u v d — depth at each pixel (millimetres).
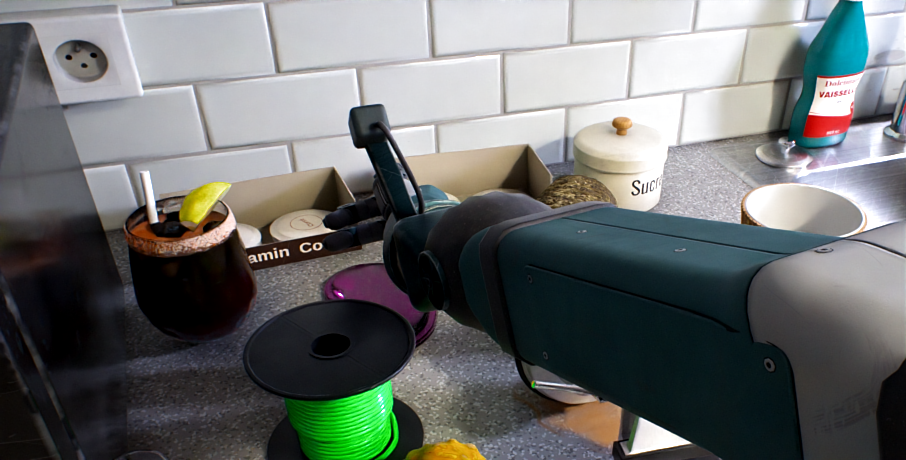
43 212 505
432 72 897
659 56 989
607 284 274
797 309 195
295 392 533
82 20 717
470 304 391
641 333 261
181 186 867
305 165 904
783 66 1066
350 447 592
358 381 544
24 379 391
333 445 587
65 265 532
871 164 1059
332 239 607
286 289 792
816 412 194
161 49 785
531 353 345
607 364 287
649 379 265
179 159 851
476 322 410
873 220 1113
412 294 466
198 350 714
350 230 622
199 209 671
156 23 771
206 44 797
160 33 777
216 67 812
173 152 844
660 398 262
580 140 910
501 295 351
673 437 519
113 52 740
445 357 715
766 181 1000
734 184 996
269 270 817
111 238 858
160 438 628
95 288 616
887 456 178
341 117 888
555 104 975
